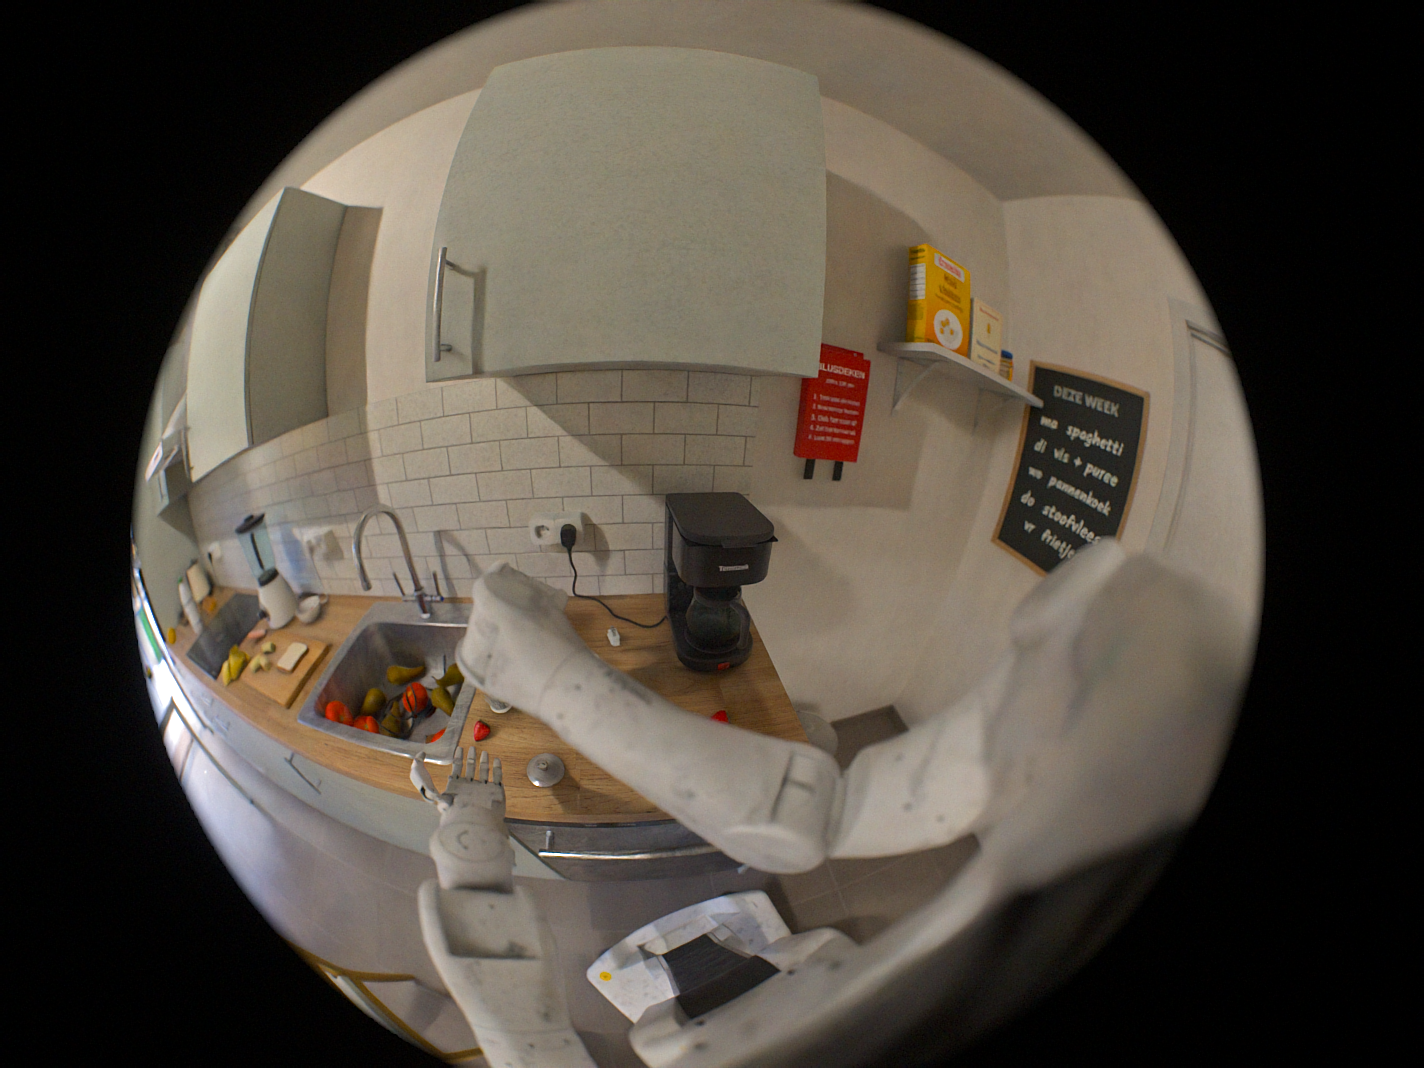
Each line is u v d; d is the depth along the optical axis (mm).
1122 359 340
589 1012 341
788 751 245
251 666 341
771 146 278
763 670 744
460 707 558
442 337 349
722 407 786
